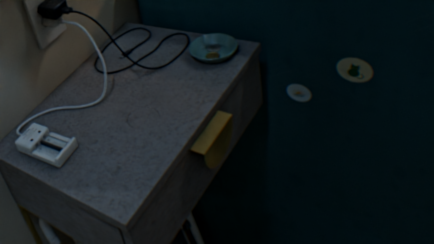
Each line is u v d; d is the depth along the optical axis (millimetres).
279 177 1077
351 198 970
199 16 969
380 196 918
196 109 765
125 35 1021
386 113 812
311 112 916
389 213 927
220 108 785
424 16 687
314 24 809
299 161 1008
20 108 882
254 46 851
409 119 791
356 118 857
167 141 727
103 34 1023
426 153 804
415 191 860
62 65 946
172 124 754
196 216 1406
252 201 1190
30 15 848
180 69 864
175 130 741
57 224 819
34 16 856
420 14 689
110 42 1010
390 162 861
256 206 1191
